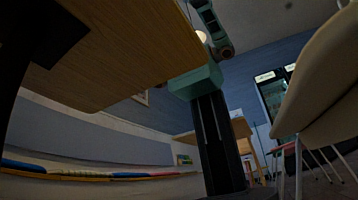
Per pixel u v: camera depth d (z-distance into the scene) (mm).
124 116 1849
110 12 279
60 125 996
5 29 196
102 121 1497
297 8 3096
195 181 1861
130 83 507
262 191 673
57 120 985
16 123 658
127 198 888
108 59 392
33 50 224
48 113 927
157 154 2073
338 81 110
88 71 410
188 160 2789
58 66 357
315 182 1277
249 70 4025
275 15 3249
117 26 313
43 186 462
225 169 822
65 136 1003
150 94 2585
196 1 698
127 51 385
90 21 281
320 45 72
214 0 2759
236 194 742
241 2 2869
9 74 162
